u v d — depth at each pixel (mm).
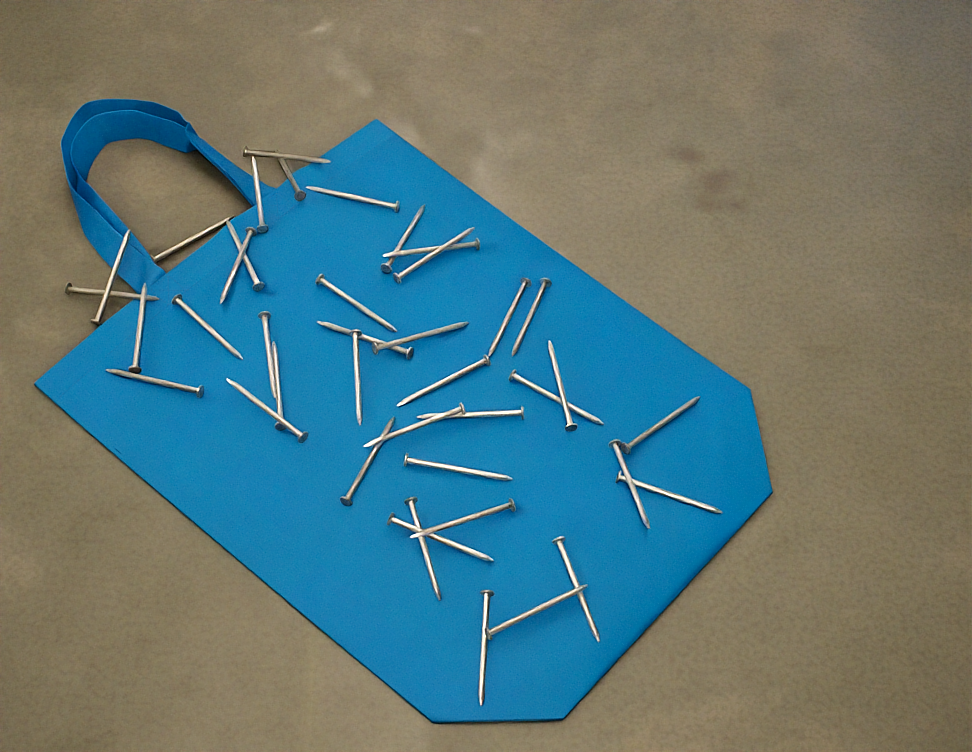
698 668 1000
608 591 1019
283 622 1014
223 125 1267
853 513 1068
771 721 980
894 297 1176
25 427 1097
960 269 1193
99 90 1287
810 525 1062
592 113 1281
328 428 1085
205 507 1057
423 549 1029
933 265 1194
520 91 1294
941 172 1250
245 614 1017
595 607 1012
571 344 1134
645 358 1132
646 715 981
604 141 1263
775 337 1153
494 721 976
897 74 1313
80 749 963
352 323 1137
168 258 1187
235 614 1017
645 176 1242
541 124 1273
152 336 1132
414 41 1326
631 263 1191
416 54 1317
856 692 992
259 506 1054
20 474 1075
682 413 1102
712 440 1090
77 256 1186
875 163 1254
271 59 1311
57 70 1300
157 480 1070
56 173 1234
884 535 1058
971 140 1270
